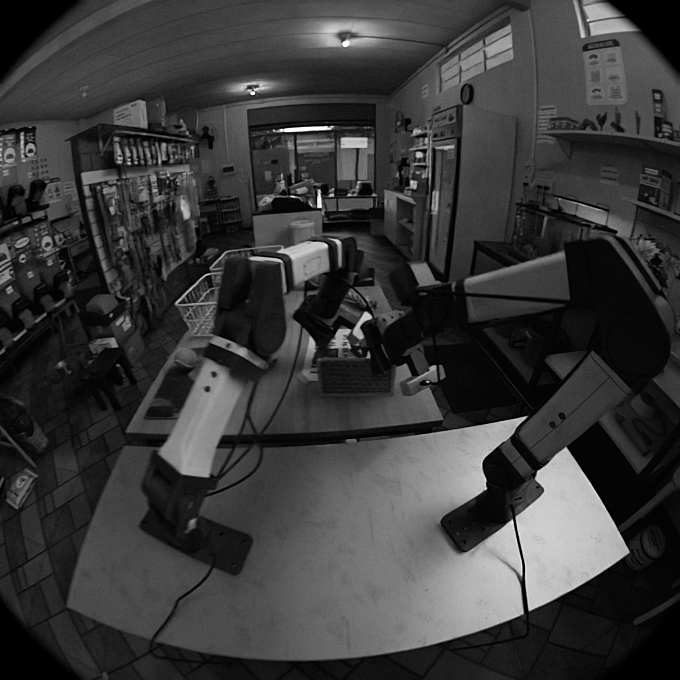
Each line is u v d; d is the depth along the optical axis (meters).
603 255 0.175
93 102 2.544
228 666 0.570
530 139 1.690
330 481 0.485
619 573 0.656
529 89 1.491
